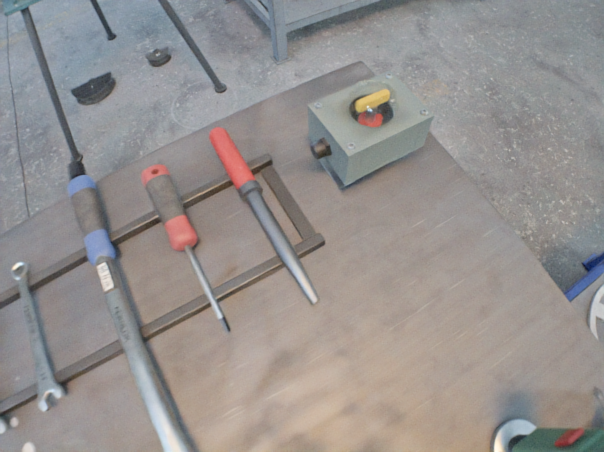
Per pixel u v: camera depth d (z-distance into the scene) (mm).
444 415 340
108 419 347
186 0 1942
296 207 434
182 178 463
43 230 440
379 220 429
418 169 456
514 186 1365
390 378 357
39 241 434
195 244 425
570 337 363
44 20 1969
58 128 1577
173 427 314
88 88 1610
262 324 385
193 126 1533
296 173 459
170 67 1700
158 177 411
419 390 351
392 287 396
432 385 352
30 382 362
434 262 406
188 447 311
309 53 1697
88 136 1544
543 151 1431
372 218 430
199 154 477
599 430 221
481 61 1658
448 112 1524
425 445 329
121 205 450
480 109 1529
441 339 371
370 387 355
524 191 1354
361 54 1685
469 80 1604
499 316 377
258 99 1581
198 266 389
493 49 1696
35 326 370
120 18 1909
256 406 351
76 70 1741
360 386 356
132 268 415
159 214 401
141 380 329
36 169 1484
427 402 346
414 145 420
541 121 1498
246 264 413
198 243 425
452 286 394
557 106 1535
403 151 418
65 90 1682
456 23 1784
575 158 1414
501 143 1451
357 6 1623
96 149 1510
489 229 420
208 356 372
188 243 395
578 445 221
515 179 1378
